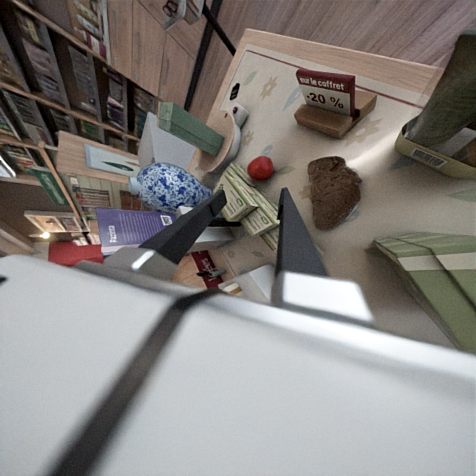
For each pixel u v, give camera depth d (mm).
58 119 1613
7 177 1920
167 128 280
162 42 1268
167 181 325
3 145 1694
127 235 267
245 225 249
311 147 239
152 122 700
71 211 3141
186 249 70
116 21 1103
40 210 2842
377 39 605
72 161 865
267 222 213
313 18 758
